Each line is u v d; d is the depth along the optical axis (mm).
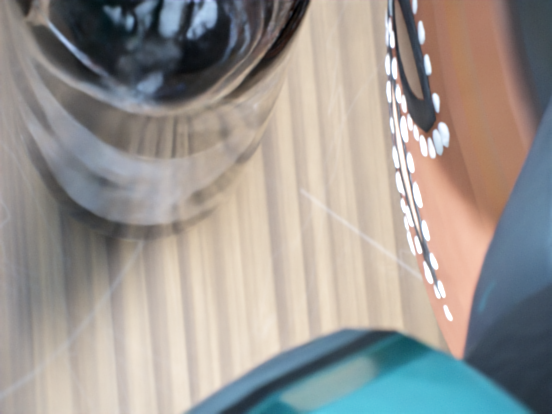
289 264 233
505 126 137
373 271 235
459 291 157
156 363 228
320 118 238
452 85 142
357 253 235
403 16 156
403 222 237
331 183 237
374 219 237
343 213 236
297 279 233
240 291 232
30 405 224
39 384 225
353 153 238
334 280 234
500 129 137
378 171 238
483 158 140
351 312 234
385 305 234
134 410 226
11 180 230
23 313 226
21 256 228
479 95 139
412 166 163
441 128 145
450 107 143
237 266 232
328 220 235
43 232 229
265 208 234
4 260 227
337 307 233
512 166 137
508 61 135
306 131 237
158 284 230
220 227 233
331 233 235
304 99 238
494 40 137
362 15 242
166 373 228
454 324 167
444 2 142
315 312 233
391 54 169
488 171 139
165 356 228
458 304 159
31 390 225
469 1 139
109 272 229
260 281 232
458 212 147
